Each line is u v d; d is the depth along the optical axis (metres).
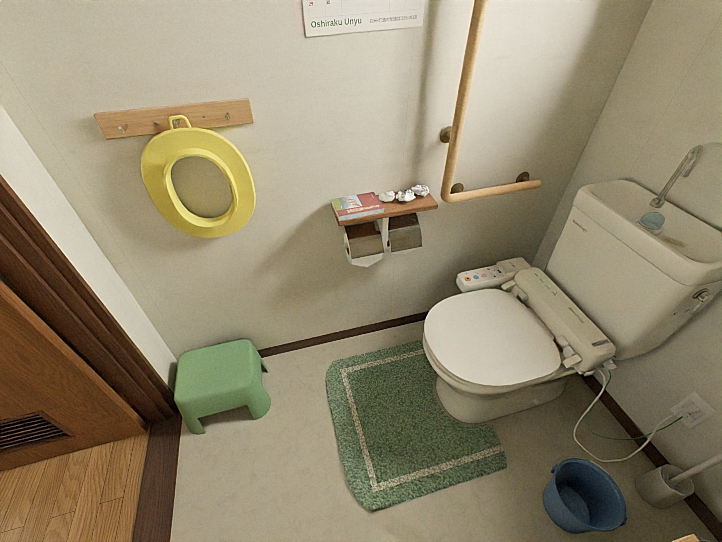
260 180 1.054
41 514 1.209
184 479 1.273
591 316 1.167
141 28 0.757
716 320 1.003
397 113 1.026
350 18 0.839
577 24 0.992
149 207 1.022
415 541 1.128
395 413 1.419
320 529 1.156
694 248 0.931
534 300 1.246
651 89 1.048
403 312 1.694
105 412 1.234
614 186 1.125
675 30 0.966
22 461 1.299
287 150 1.015
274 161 1.026
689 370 1.099
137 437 1.385
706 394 1.067
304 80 0.904
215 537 1.148
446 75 0.990
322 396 1.489
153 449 1.348
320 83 0.919
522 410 1.414
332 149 1.048
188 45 0.796
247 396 1.325
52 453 1.314
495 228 1.465
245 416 1.435
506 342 1.140
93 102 0.822
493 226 1.453
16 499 1.244
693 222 0.972
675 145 1.016
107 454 1.343
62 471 1.305
